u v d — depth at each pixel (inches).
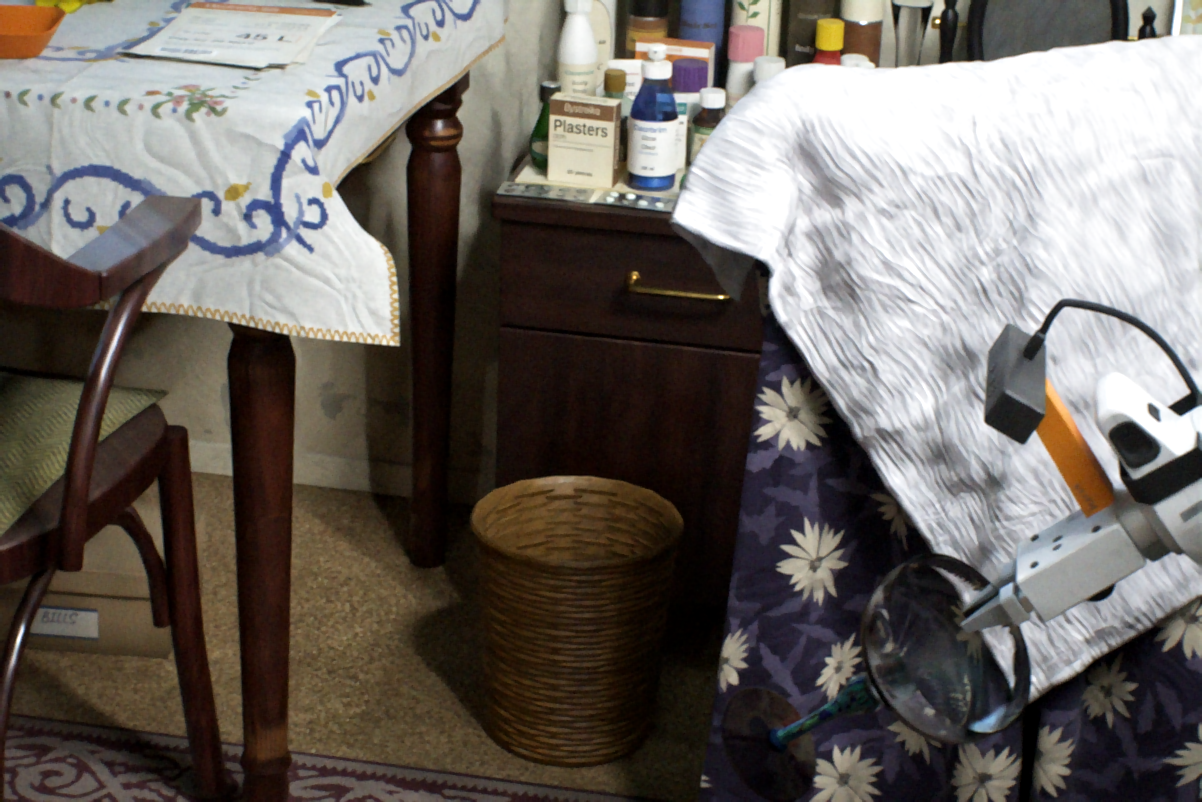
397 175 133.20
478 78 130.57
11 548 90.12
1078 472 66.83
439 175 123.29
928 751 93.73
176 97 95.50
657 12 124.58
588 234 114.66
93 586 120.17
